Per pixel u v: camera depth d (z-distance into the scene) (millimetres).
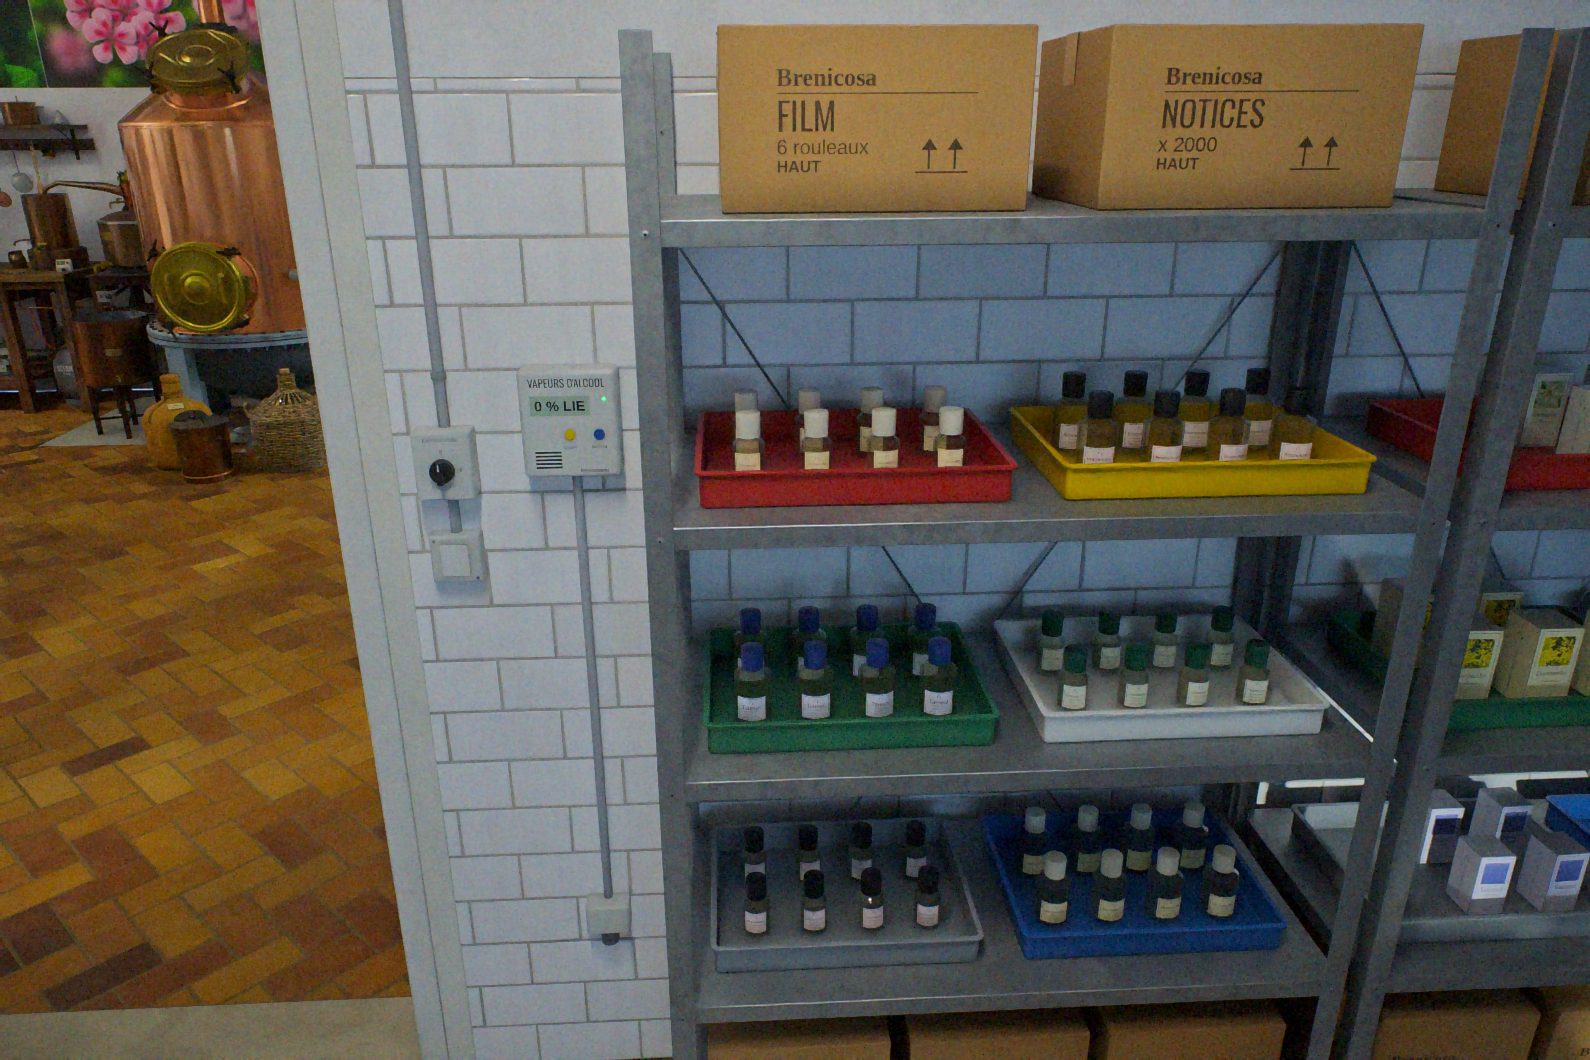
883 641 1587
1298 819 1961
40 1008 2357
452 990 2126
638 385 1272
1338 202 1313
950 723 1534
